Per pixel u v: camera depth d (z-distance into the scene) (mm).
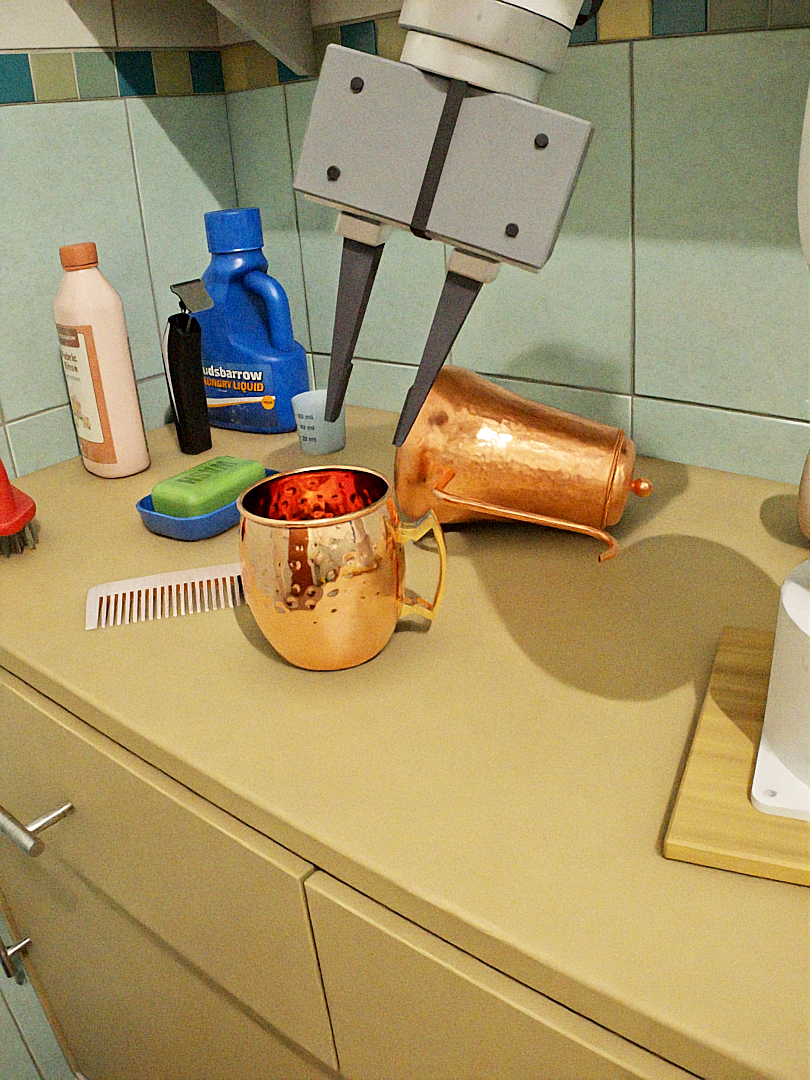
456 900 354
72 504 797
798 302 678
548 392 859
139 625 582
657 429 799
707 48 647
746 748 409
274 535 475
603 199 751
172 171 954
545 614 562
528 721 462
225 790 435
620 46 689
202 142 975
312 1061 549
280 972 460
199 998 638
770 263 681
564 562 626
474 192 400
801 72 612
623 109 709
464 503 584
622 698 474
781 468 736
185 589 622
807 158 228
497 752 441
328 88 394
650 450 811
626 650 517
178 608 601
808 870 337
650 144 705
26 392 881
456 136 392
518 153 389
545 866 367
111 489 825
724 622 537
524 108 381
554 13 365
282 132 950
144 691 510
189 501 692
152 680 520
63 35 819
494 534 677
